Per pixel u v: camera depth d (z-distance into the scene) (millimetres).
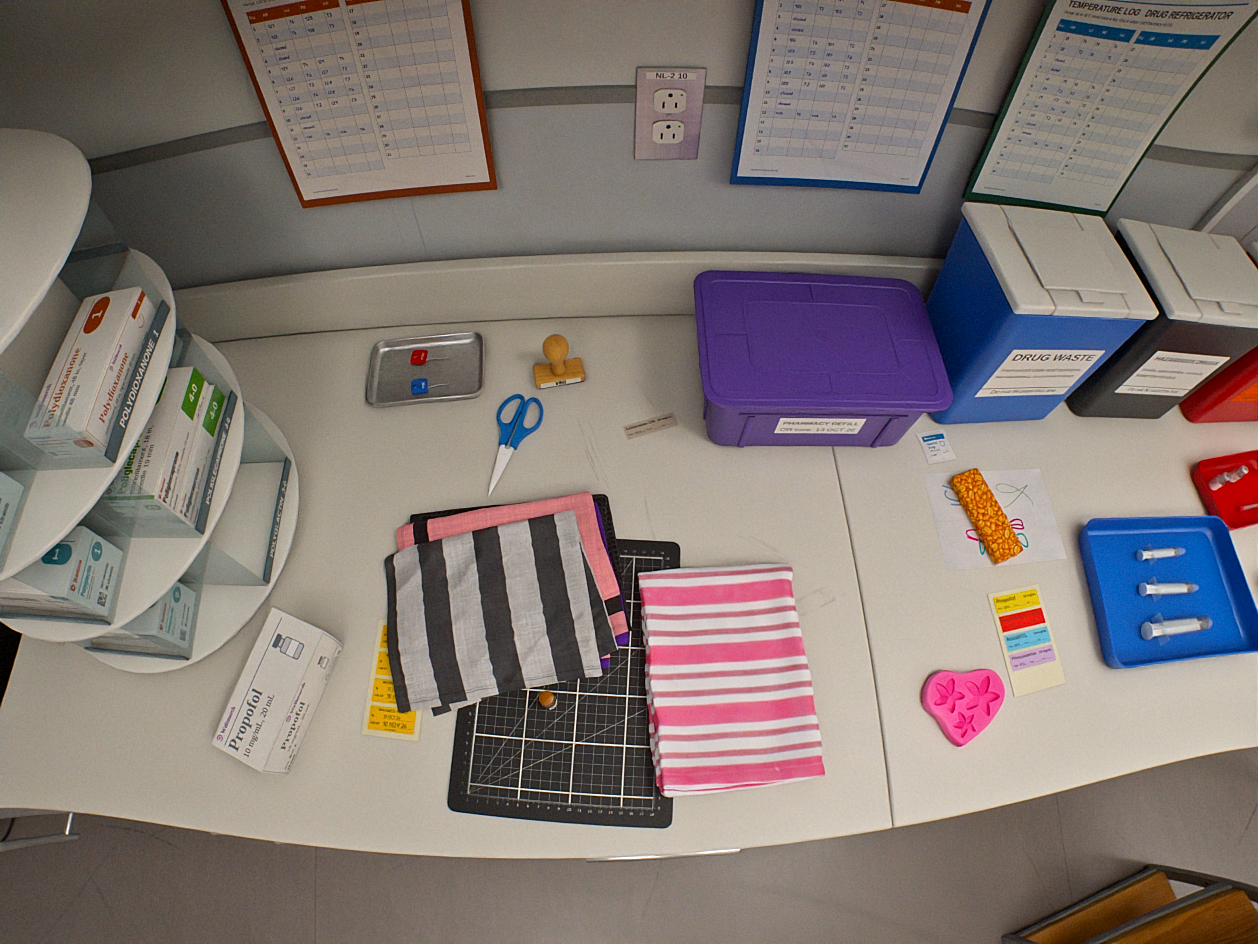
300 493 753
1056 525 739
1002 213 644
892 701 646
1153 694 634
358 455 777
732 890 1308
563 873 1326
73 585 459
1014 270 601
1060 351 651
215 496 562
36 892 1220
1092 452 790
